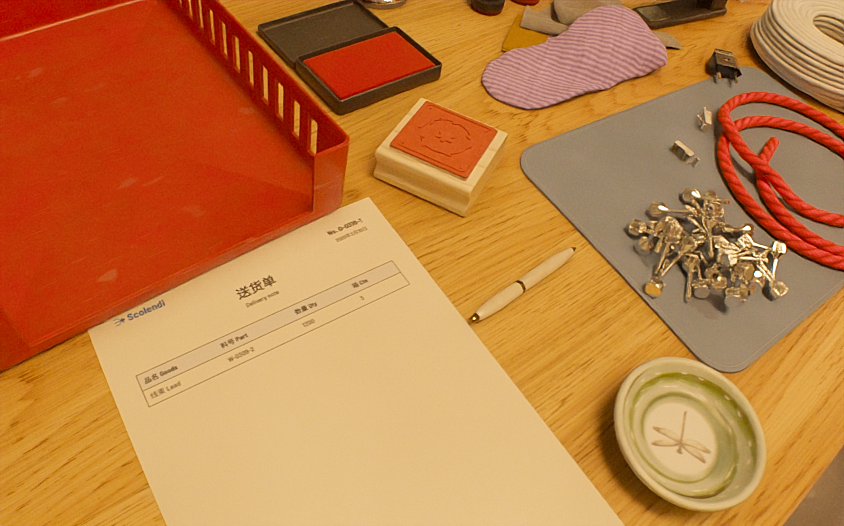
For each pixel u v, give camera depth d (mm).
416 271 422
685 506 322
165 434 333
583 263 446
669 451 356
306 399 357
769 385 402
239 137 474
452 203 453
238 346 371
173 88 501
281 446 338
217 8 483
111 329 366
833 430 387
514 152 509
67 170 433
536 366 390
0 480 305
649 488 329
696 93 598
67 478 311
